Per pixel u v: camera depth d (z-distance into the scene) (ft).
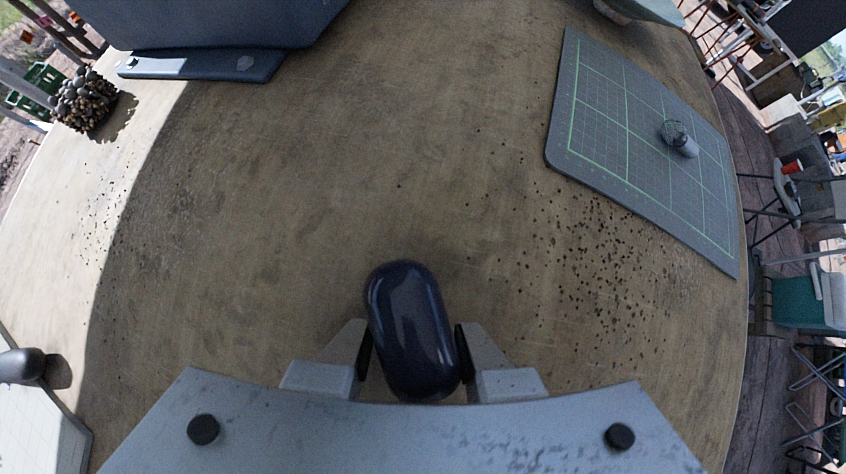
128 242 0.351
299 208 0.418
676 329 0.454
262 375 0.349
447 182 0.458
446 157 0.469
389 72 0.501
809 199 4.140
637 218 0.498
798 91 4.646
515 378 0.204
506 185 0.471
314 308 0.387
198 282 0.365
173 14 0.320
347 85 0.483
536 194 0.475
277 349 0.364
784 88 4.936
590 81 0.562
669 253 0.493
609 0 0.601
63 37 2.465
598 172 0.495
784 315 2.242
